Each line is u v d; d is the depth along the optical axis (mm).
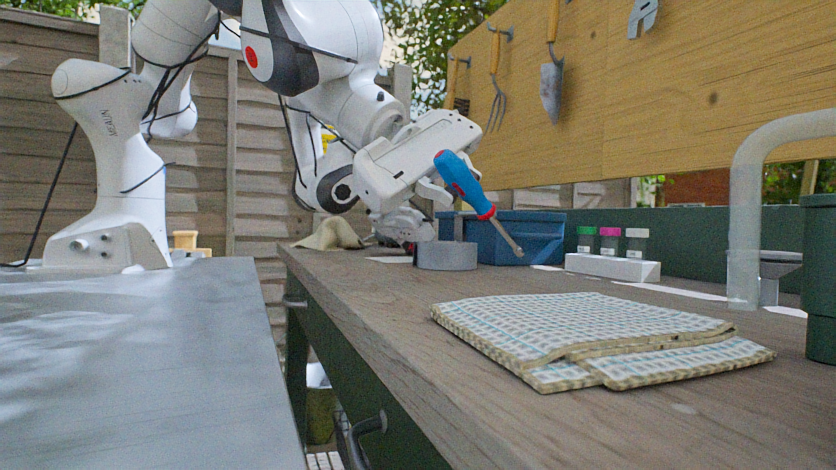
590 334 249
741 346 259
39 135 1726
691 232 658
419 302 410
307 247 1054
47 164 1740
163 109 808
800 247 529
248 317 442
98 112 714
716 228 623
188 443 197
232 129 2011
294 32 424
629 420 174
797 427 172
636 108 764
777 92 561
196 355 319
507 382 212
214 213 2011
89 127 728
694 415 180
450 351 259
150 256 785
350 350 501
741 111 601
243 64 2037
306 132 845
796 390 212
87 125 726
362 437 445
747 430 168
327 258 821
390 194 462
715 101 635
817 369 245
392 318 341
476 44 1303
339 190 780
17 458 181
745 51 598
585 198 3322
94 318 420
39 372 277
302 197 841
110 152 749
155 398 243
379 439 390
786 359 263
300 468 180
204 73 1969
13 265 755
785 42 553
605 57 832
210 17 742
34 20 1691
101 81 704
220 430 209
